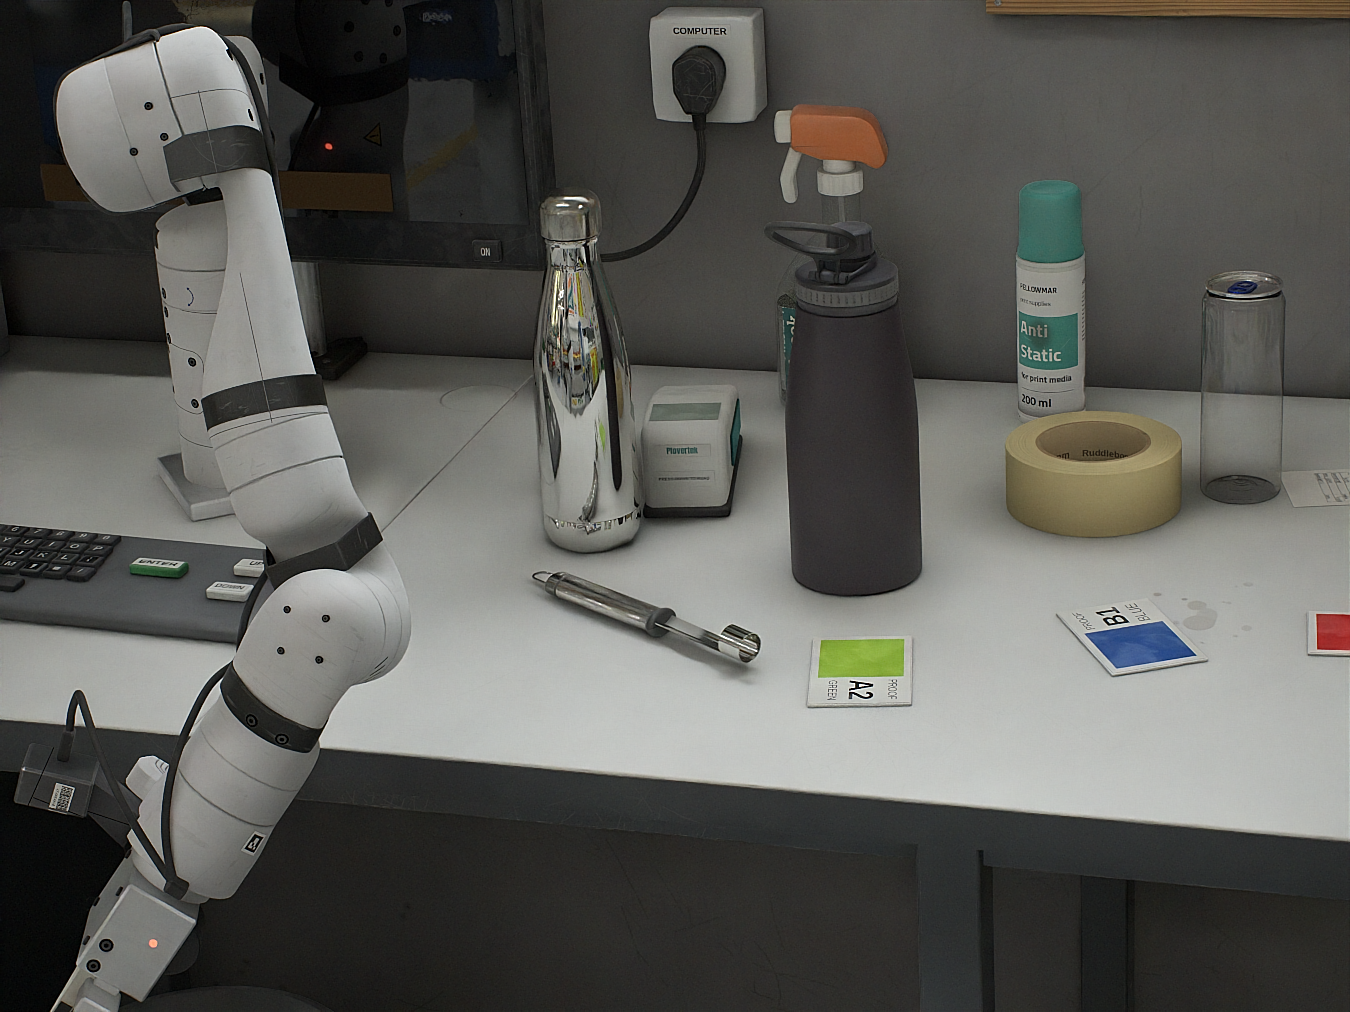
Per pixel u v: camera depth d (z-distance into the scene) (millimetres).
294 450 1668
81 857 2627
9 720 1884
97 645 1978
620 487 2055
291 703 1660
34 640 1992
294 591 1651
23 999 2541
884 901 2584
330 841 2736
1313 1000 2496
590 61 2359
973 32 2258
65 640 1989
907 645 1899
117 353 2542
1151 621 1911
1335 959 2475
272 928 2796
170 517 2184
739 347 2418
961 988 1799
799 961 2634
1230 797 1691
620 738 1805
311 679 1651
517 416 2340
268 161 1714
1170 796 1696
